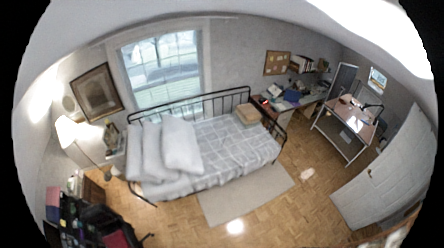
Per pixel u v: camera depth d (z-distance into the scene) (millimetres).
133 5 306
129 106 1535
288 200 1668
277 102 2197
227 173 1527
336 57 2716
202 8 872
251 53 1816
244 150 1704
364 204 878
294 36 1840
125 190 1646
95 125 1396
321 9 304
